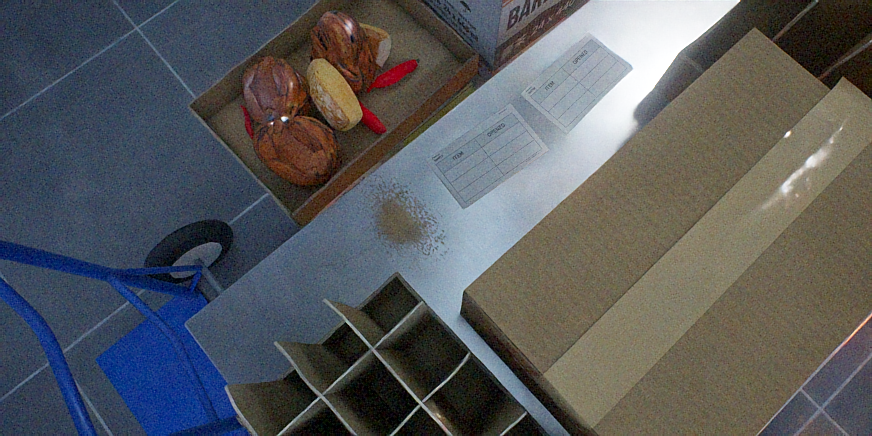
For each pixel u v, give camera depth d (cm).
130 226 122.2
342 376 35.5
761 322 35.6
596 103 61.4
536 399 53.6
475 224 58.0
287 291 56.3
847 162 38.3
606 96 61.8
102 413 112.2
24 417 112.0
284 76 73.5
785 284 36.2
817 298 36.0
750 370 34.8
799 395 112.9
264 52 78.7
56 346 56.8
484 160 59.7
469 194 58.7
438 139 60.5
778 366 34.9
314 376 37.3
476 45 81.3
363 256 57.2
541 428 47.0
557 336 35.4
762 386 34.6
